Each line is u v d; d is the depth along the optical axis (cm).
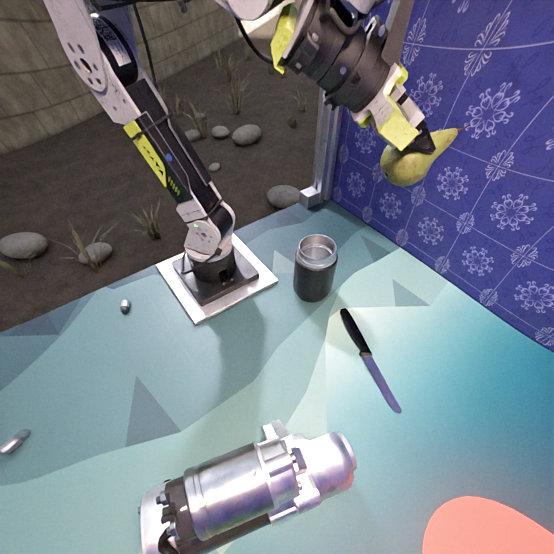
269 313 62.0
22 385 53.5
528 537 40.4
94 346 58.1
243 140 274.9
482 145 49.0
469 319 60.0
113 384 53.3
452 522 40.4
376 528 39.9
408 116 31.5
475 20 45.7
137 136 44.0
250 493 28.8
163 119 45.5
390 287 65.5
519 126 45.1
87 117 329.7
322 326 59.8
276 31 29.6
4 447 46.0
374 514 40.8
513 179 47.8
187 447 46.7
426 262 68.9
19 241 186.6
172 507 29.6
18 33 280.8
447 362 54.4
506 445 45.9
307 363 54.9
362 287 65.7
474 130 49.0
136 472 44.6
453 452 45.3
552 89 42.6
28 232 194.6
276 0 29.5
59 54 300.9
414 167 37.5
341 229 77.8
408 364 54.4
